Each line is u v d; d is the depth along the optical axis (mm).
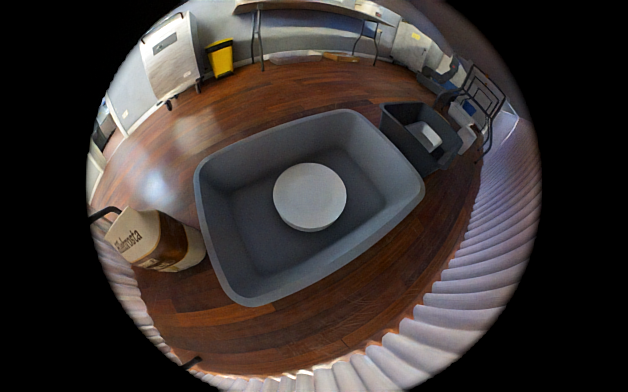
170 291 223
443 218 440
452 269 282
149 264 135
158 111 759
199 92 784
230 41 639
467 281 169
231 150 335
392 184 419
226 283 191
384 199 459
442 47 354
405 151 502
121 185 348
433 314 178
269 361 171
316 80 876
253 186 449
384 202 455
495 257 126
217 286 288
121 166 415
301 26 968
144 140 552
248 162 395
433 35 259
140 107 566
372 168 471
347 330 257
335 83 873
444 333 83
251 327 240
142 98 518
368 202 452
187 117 643
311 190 400
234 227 360
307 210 372
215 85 869
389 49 1625
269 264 343
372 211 438
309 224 345
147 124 663
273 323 258
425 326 157
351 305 300
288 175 408
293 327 258
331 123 451
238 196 428
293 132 404
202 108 683
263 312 273
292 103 692
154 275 225
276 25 852
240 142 345
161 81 429
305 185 406
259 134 361
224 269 210
